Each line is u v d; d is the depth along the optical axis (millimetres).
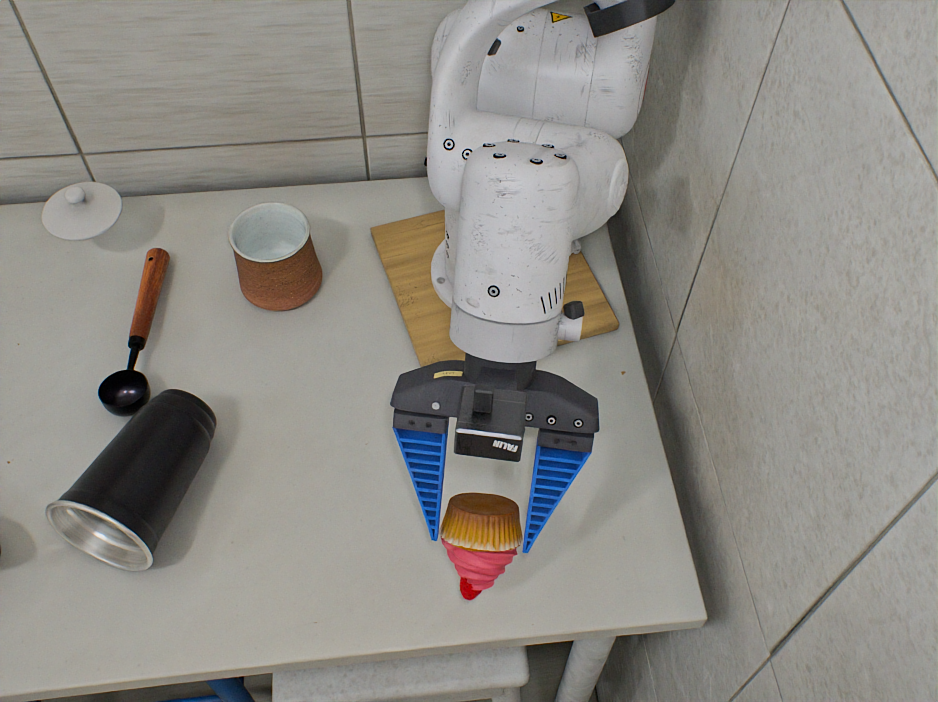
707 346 802
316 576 812
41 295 982
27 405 907
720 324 765
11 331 956
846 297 548
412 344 948
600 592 806
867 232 518
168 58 932
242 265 929
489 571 727
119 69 937
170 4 884
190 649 776
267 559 820
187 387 920
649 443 889
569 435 669
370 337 956
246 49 933
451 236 906
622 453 883
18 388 917
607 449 885
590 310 964
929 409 472
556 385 662
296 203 1060
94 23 892
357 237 1032
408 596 803
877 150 501
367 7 907
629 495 858
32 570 813
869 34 500
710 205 767
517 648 1077
